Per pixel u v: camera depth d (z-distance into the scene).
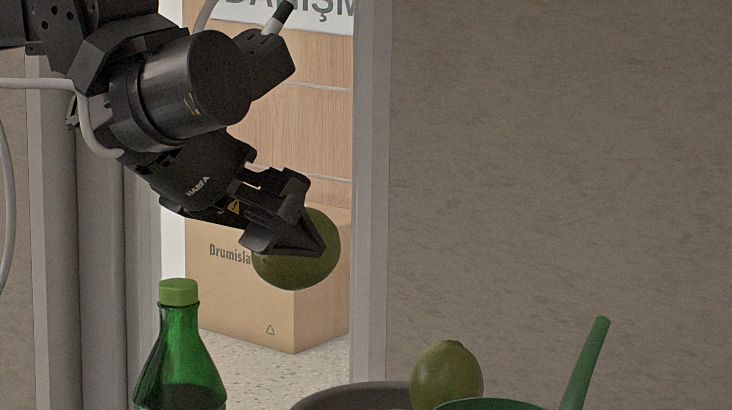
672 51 1.509
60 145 1.929
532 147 1.597
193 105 1.137
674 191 1.535
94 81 1.159
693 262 1.539
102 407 2.006
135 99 1.156
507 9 1.582
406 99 1.655
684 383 1.568
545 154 1.592
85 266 1.975
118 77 1.167
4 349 1.997
